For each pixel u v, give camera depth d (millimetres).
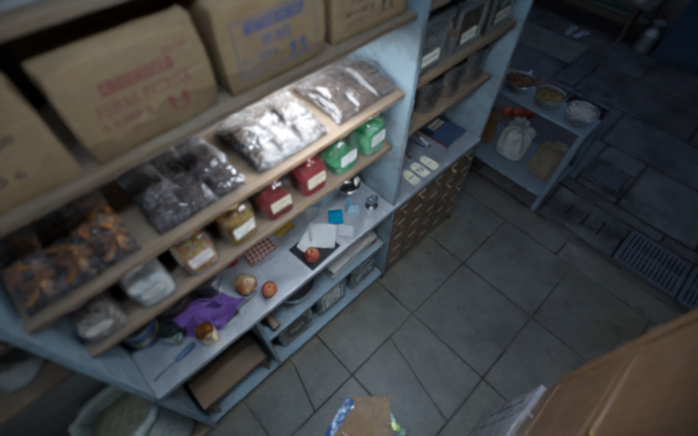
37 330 883
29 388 1065
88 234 938
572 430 945
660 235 2877
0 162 648
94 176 761
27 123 643
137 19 713
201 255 1205
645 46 4242
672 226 2928
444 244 2809
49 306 903
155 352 1505
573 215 2978
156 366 1474
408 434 2090
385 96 1371
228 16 776
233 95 905
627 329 2448
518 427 1426
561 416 1084
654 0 4139
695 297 2582
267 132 1192
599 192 3120
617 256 2764
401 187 2017
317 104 1313
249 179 1143
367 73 1339
